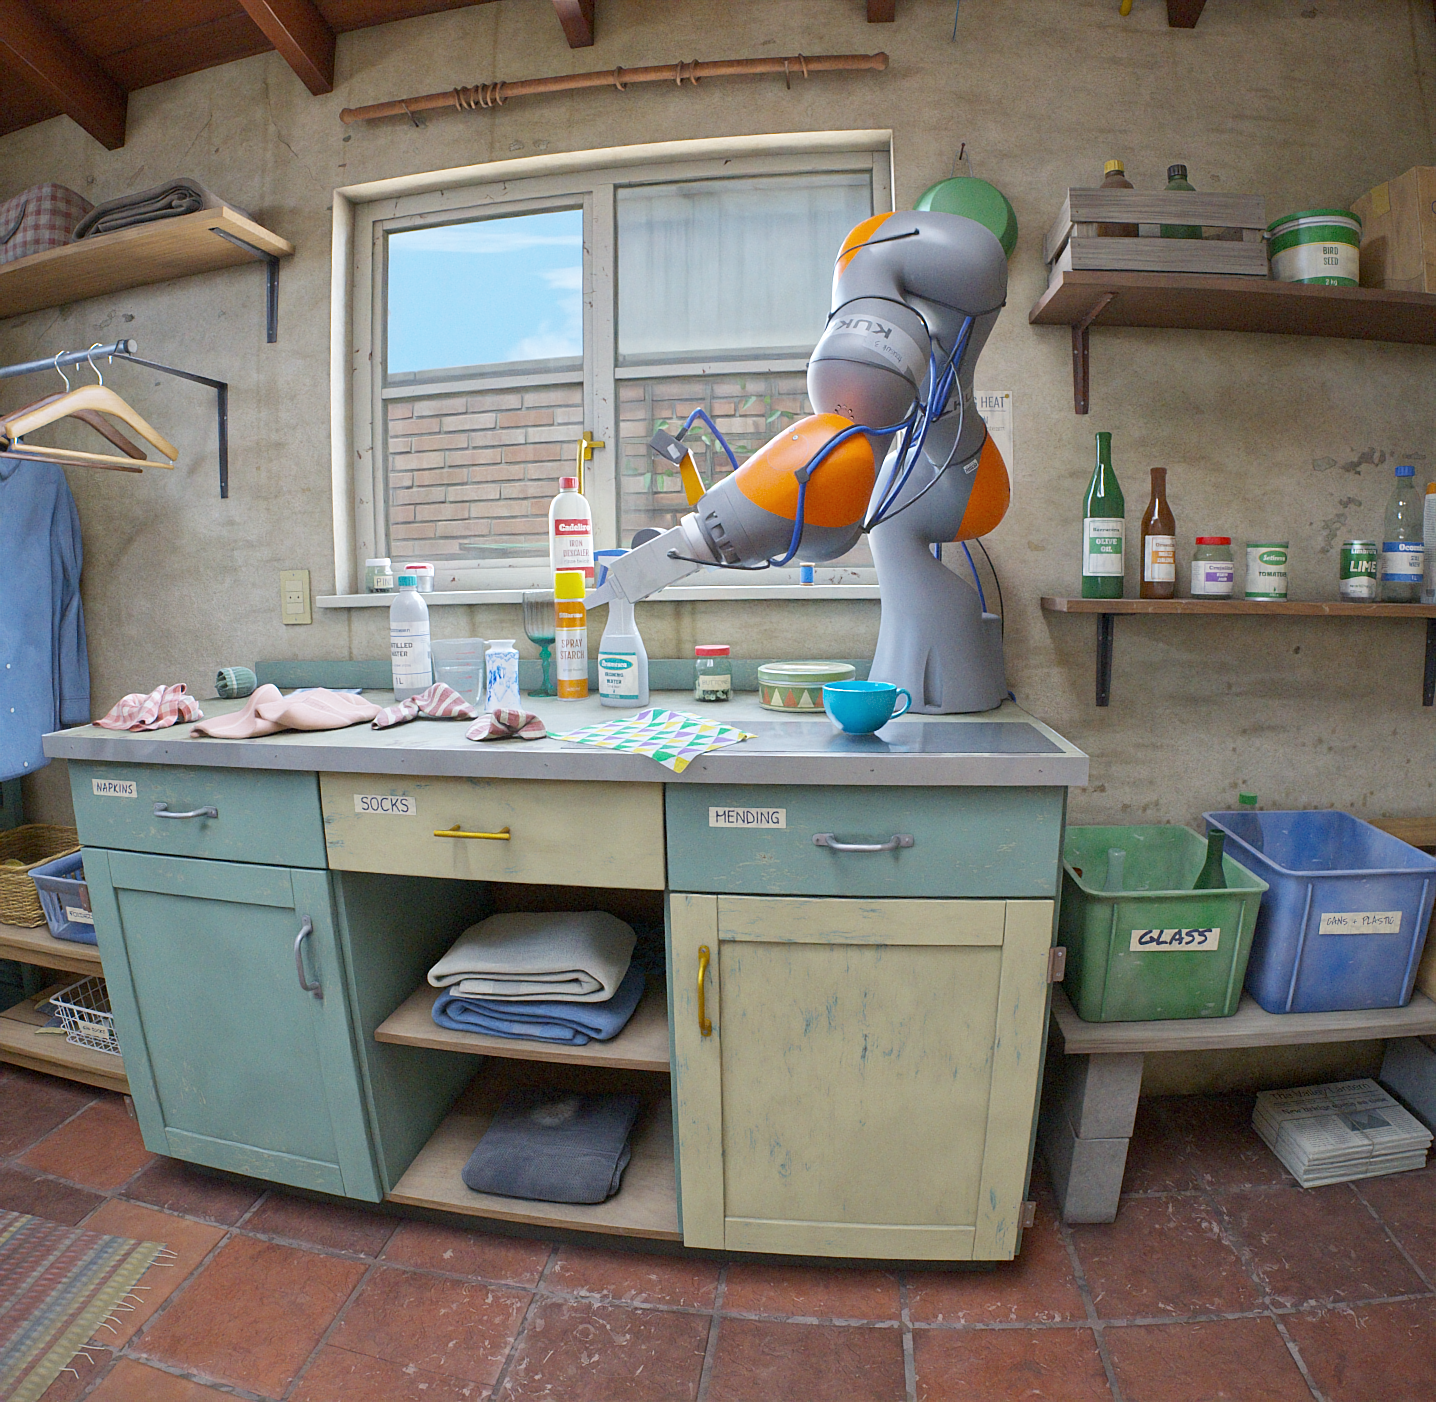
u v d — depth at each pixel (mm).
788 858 1078
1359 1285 1062
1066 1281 1173
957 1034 1090
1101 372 1479
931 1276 1211
